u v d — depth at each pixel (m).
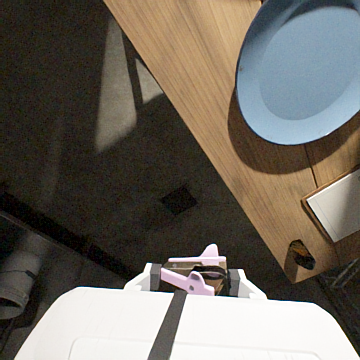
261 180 0.399
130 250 1.659
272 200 0.435
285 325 0.138
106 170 1.214
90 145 1.114
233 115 0.317
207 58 0.268
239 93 0.283
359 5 0.251
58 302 0.141
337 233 0.525
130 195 1.341
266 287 2.322
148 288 0.193
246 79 0.278
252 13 0.247
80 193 1.284
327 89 0.308
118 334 0.125
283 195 0.430
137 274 1.864
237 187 0.402
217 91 0.294
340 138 0.366
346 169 0.410
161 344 0.109
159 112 1.058
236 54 0.270
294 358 0.121
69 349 0.115
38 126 1.024
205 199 1.442
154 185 1.319
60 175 1.195
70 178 1.215
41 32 0.820
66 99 0.970
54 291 1.490
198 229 1.615
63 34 0.832
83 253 1.371
